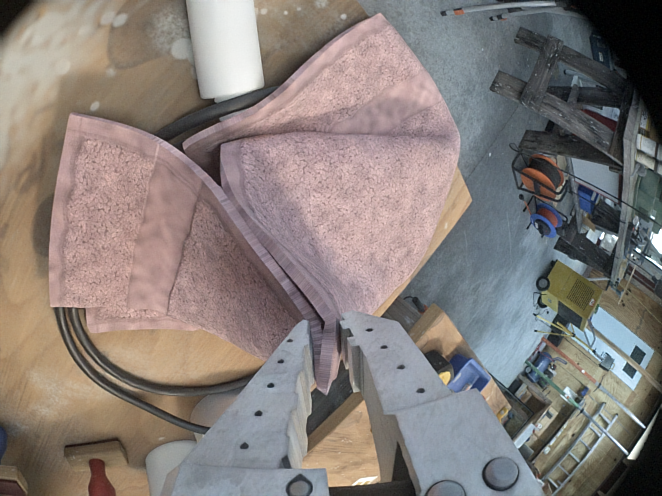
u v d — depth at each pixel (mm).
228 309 167
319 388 102
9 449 193
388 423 62
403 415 55
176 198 147
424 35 1099
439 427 50
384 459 69
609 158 1087
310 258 164
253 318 149
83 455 221
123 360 218
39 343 178
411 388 72
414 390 71
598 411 3691
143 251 173
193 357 247
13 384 176
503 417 1010
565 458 3769
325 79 161
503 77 1357
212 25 121
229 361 266
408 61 185
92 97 134
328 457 452
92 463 222
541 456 4105
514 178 1866
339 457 471
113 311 193
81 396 213
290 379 84
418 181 199
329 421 421
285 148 165
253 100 148
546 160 1627
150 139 130
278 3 151
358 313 109
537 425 4164
